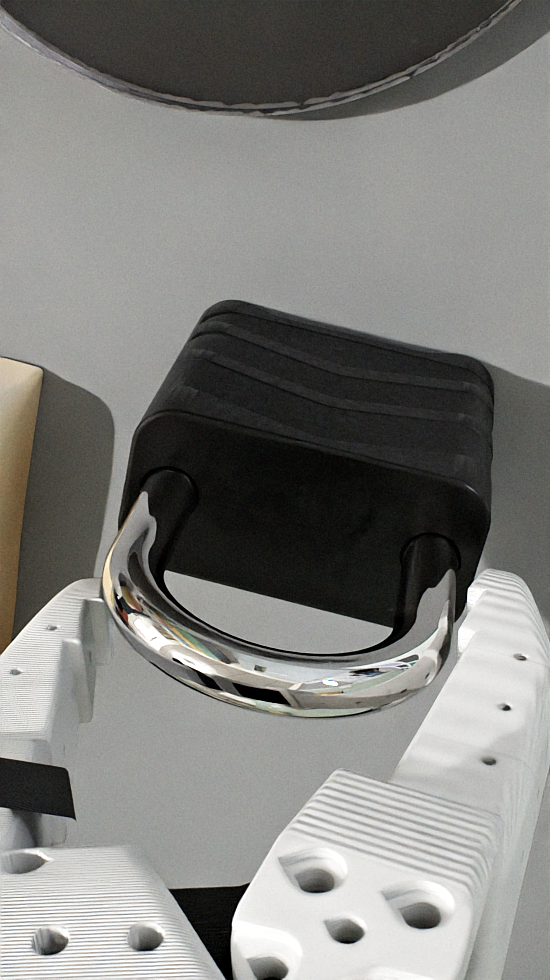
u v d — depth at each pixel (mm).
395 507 206
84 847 134
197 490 210
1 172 245
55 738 170
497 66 225
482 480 208
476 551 207
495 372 247
